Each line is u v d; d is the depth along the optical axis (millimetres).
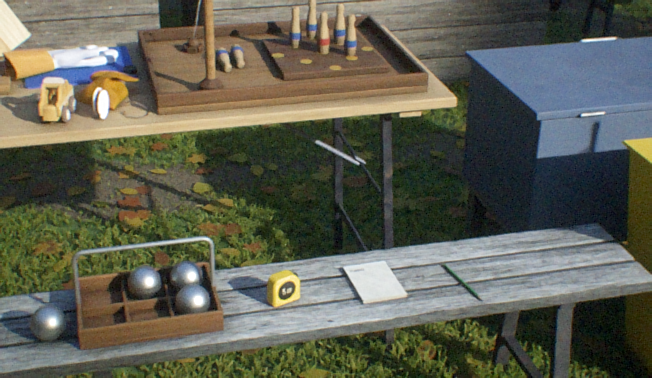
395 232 3370
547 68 3022
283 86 2414
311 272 2343
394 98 2481
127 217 3446
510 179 2954
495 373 2733
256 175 3796
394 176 3808
